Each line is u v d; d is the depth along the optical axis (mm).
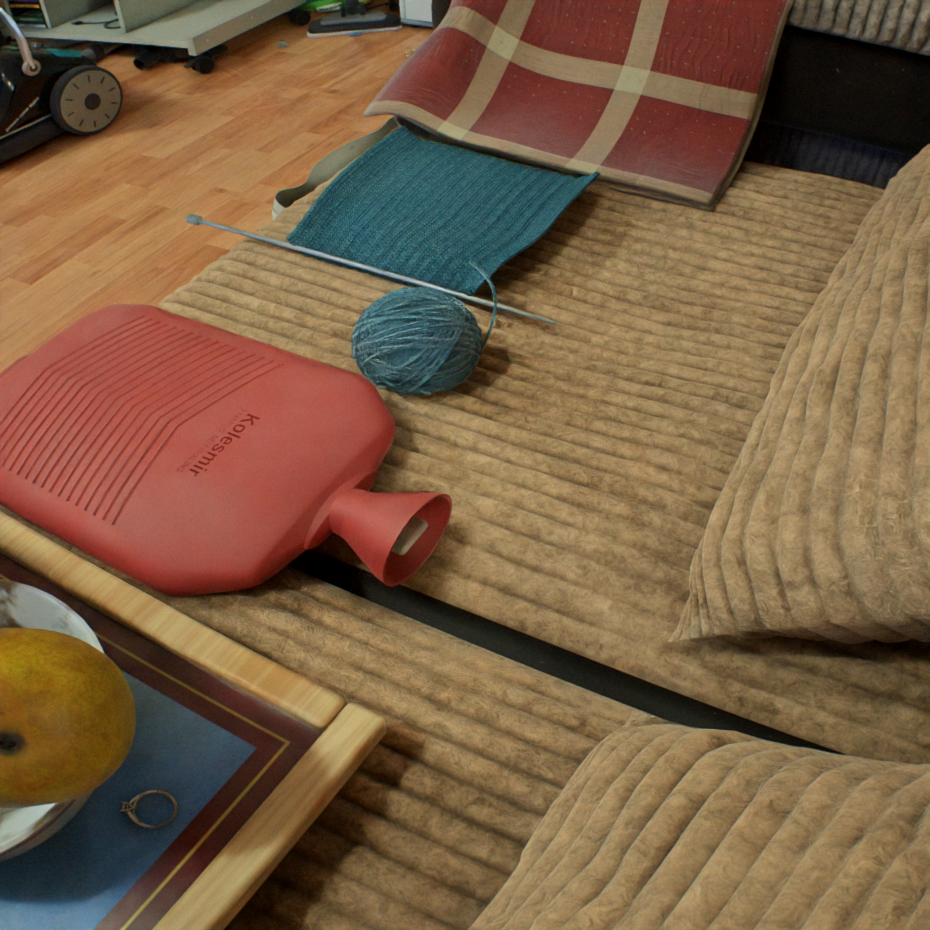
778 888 209
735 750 301
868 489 367
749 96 756
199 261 1469
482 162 779
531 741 413
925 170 545
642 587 472
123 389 550
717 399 583
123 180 1692
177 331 590
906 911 176
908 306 391
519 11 801
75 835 344
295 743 380
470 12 788
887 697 425
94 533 485
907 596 355
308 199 767
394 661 447
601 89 808
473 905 356
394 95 808
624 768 319
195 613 464
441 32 801
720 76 756
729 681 447
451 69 804
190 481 494
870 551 362
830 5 693
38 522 503
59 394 554
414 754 408
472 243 699
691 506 508
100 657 282
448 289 666
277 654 446
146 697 394
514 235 707
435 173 764
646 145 793
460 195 747
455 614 504
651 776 289
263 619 463
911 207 478
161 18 2161
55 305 1396
